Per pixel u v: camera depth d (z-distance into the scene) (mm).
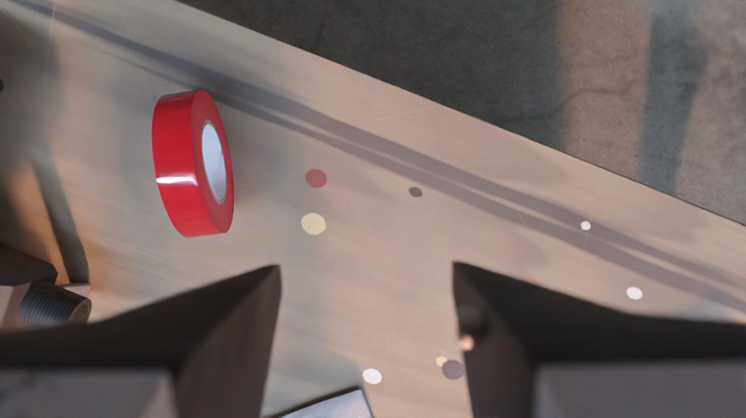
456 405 344
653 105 1066
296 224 340
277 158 338
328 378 344
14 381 53
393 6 1062
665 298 340
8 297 279
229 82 337
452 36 1064
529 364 58
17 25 336
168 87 337
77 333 68
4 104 338
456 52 1065
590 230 339
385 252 340
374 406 344
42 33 336
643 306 340
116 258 342
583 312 73
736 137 1067
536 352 60
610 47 1062
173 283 342
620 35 1061
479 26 1063
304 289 341
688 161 1070
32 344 64
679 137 1068
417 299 341
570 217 338
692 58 1062
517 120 1069
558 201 338
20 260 305
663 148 1069
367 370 343
